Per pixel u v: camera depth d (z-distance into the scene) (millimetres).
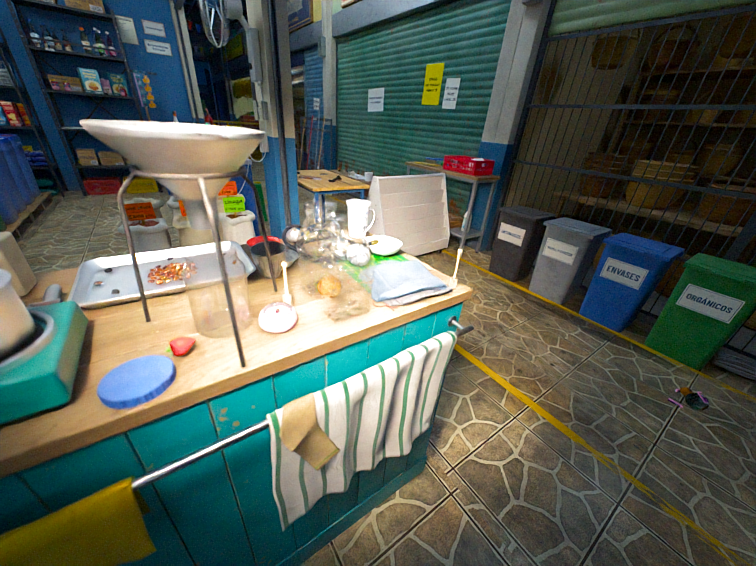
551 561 973
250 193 2472
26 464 363
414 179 2853
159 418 444
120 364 484
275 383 547
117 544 419
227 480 584
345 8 4488
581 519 1087
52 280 691
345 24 4571
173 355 510
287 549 842
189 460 441
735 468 1307
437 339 725
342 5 4479
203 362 501
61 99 4030
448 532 1022
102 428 397
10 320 383
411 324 718
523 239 2587
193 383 461
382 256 952
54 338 428
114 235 3085
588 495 1162
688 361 1889
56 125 3838
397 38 3903
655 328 1989
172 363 474
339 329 607
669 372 1835
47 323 438
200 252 870
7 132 3889
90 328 555
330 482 685
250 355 524
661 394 1667
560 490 1171
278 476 555
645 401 1612
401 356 662
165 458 480
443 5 3257
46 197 3701
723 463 1324
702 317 1783
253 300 678
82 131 4265
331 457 616
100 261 751
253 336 569
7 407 368
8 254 597
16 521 390
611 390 1666
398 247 979
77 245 2810
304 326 608
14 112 3616
